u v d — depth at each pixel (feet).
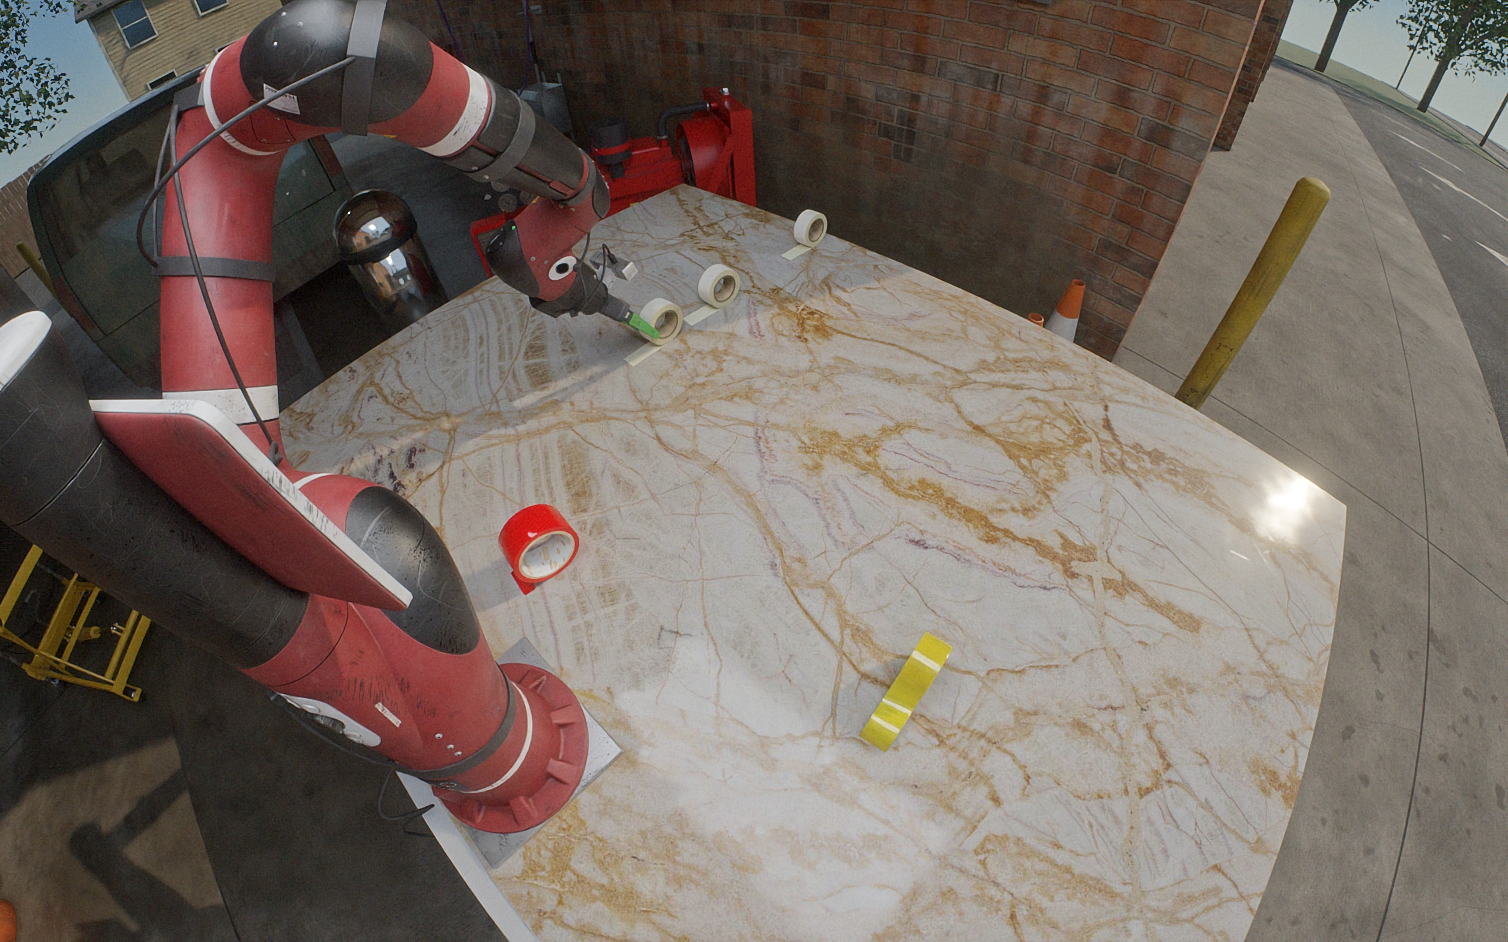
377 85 0.979
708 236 4.299
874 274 3.865
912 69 5.811
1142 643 2.099
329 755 3.905
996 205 6.317
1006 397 3.046
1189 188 4.525
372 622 1.097
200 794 3.501
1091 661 2.074
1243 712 1.848
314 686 0.934
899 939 1.500
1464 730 3.234
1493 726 3.151
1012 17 4.609
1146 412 2.955
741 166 6.708
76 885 2.619
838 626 2.245
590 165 1.971
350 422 3.136
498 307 3.822
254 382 1.206
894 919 1.544
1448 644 3.841
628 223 4.537
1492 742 3.056
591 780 1.846
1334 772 3.365
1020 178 5.855
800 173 8.173
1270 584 2.206
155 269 0.975
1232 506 2.509
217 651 0.747
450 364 3.430
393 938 3.024
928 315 3.541
